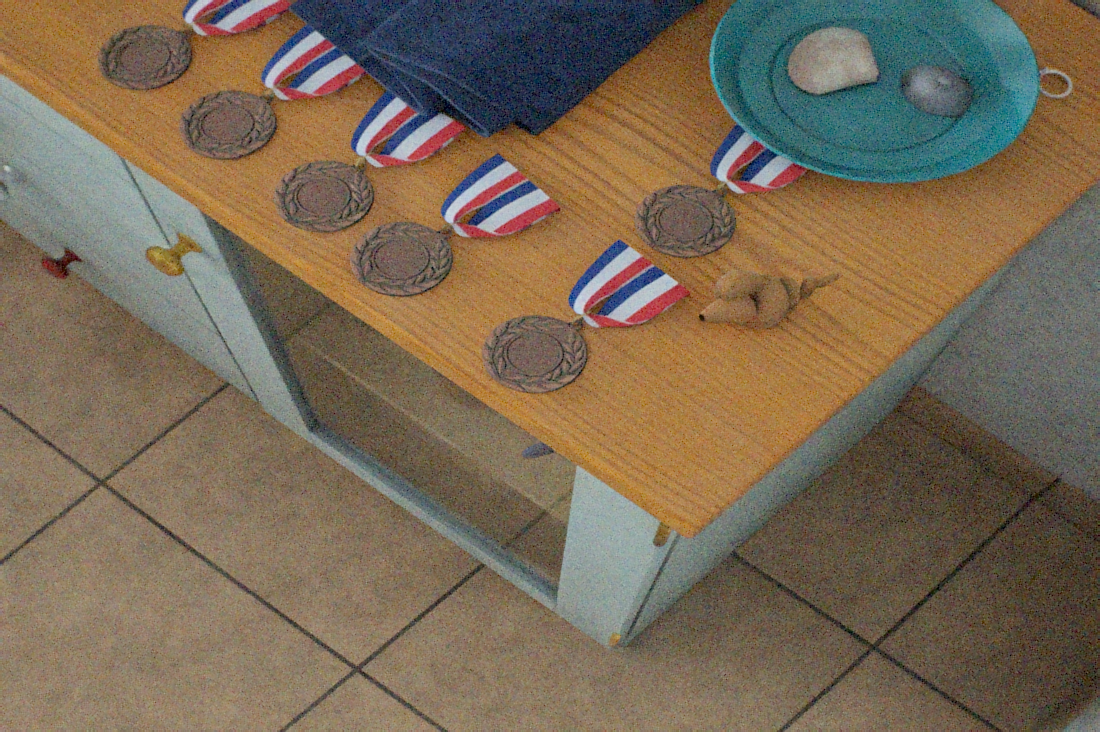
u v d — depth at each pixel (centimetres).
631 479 88.0
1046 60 97.8
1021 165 95.2
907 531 174.0
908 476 176.1
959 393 166.8
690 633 169.7
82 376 178.3
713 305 88.6
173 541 172.0
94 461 174.9
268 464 175.2
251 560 171.4
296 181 93.5
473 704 166.6
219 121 94.9
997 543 173.7
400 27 93.9
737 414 89.4
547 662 168.3
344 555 171.9
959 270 92.7
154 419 176.7
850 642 169.6
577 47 94.2
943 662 169.0
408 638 168.9
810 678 168.2
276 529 172.7
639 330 91.0
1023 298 140.8
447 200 93.1
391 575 171.2
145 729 164.9
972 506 175.1
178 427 176.4
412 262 91.9
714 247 92.6
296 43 96.3
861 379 90.3
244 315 128.9
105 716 165.2
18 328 180.1
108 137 95.0
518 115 93.1
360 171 93.8
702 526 87.5
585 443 88.6
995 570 172.6
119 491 173.8
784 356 90.6
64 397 177.4
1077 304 135.6
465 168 94.3
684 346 90.7
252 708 165.9
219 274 120.9
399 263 91.9
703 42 97.7
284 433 176.5
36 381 178.0
